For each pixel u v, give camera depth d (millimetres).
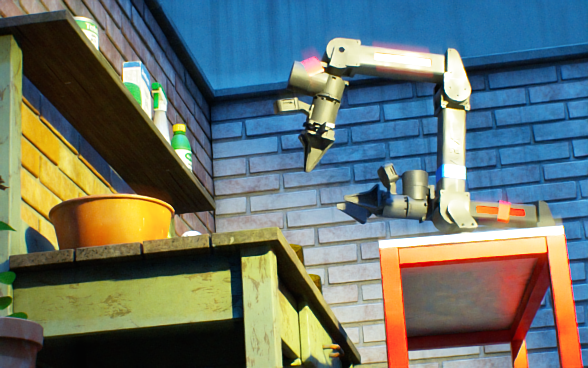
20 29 2392
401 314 2273
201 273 2204
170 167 3182
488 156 4329
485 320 2978
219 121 4538
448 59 2614
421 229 4289
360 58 2597
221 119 4534
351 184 4384
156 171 3204
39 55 2507
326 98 2572
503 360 4108
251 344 2135
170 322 2186
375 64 2599
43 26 2386
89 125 2878
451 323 2987
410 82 4460
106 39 3299
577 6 5753
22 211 2546
